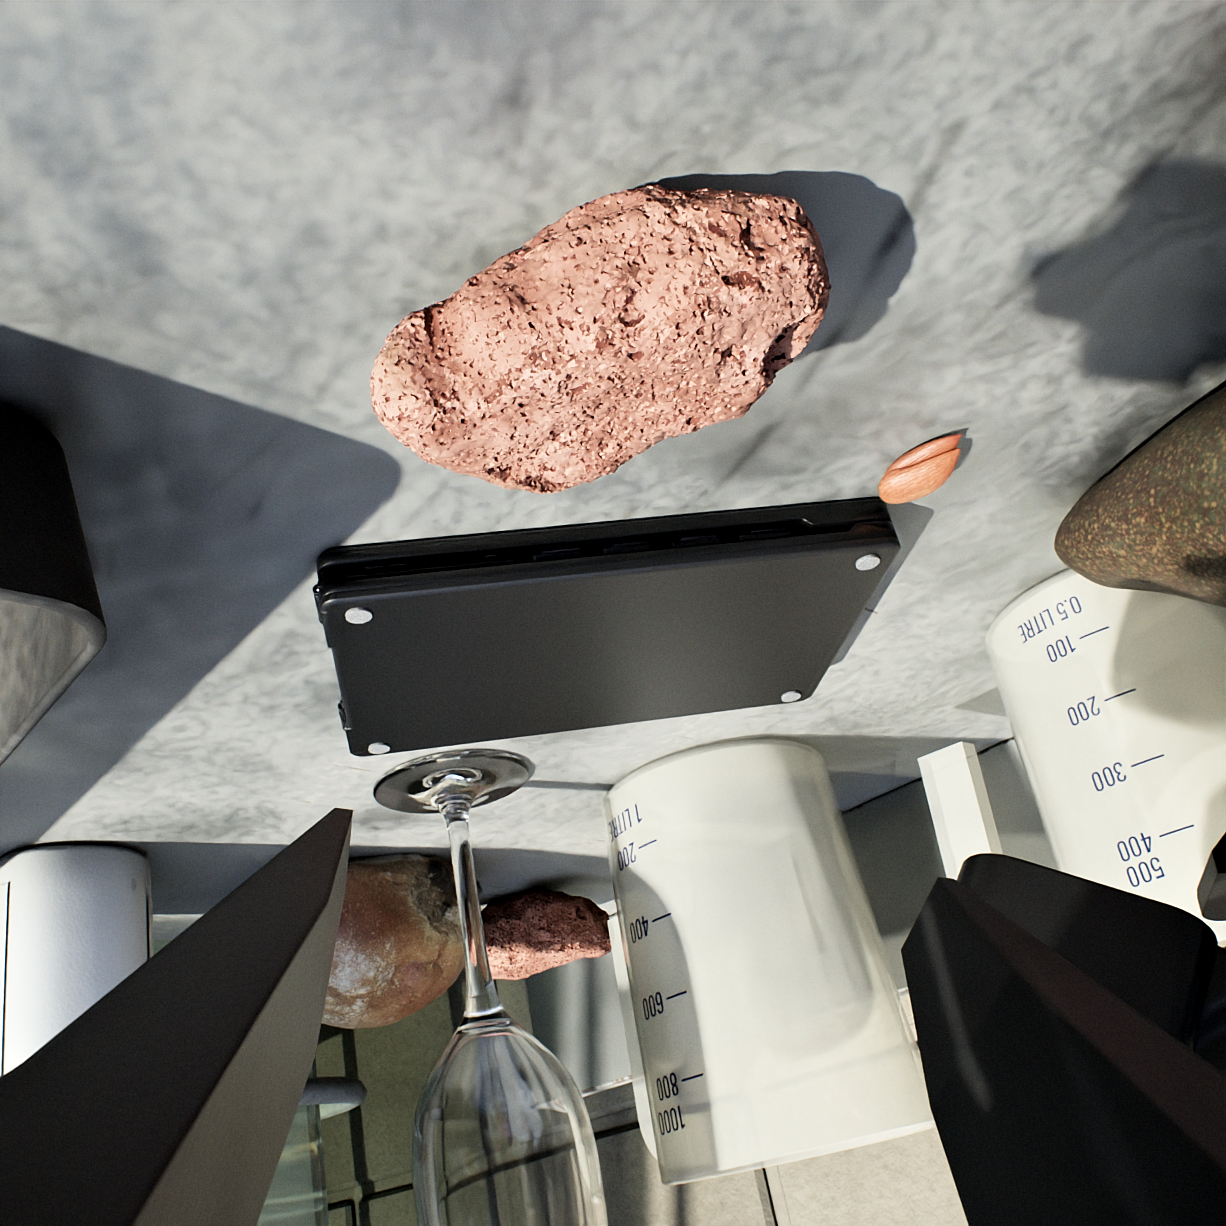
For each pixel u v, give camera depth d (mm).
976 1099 92
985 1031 92
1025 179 222
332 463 259
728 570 302
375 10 168
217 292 210
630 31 179
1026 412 293
